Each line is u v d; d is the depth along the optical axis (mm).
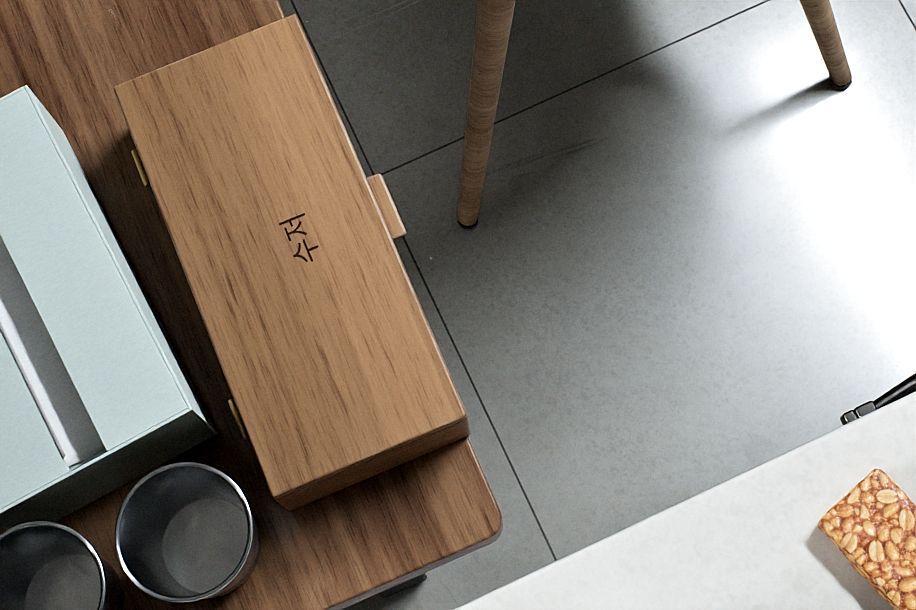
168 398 900
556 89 1806
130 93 964
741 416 1704
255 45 968
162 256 1000
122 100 963
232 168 949
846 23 1811
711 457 1695
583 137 1790
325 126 953
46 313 916
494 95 1572
